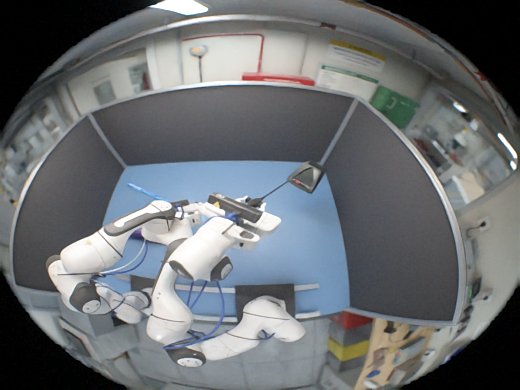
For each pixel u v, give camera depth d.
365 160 0.787
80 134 0.578
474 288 0.287
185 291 0.780
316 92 0.703
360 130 0.778
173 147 1.081
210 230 0.372
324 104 0.784
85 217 0.739
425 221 0.429
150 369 0.540
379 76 0.673
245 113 0.859
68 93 0.431
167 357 0.805
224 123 0.924
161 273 0.386
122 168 1.160
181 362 0.189
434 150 2.181
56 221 0.472
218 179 1.193
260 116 0.887
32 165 1.037
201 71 0.704
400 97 0.718
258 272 0.885
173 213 0.507
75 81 0.387
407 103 0.751
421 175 0.445
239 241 0.394
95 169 0.822
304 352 1.035
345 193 1.015
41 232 0.338
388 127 0.564
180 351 0.225
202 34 0.392
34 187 0.301
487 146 1.407
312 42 0.491
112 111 0.639
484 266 0.321
